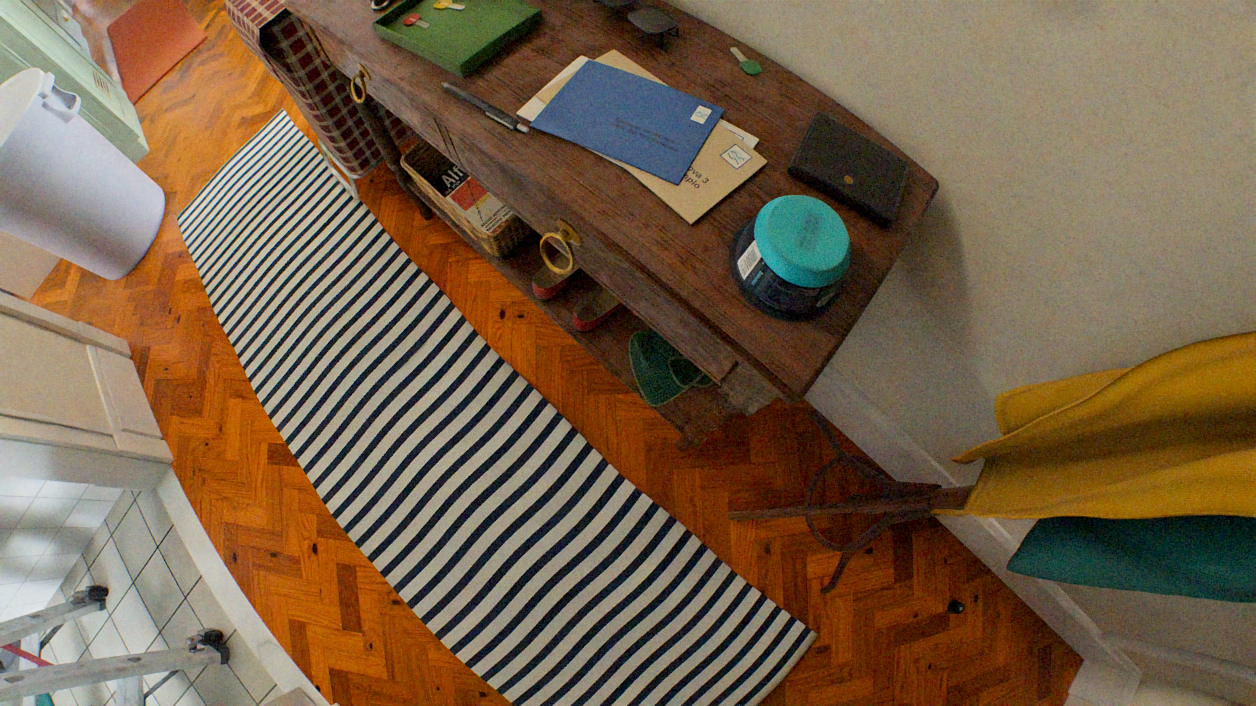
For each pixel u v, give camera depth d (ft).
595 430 3.835
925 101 1.390
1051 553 1.147
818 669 3.223
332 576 3.357
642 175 1.456
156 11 6.251
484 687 3.144
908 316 2.330
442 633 3.243
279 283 4.140
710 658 3.245
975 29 1.041
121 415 3.146
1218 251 0.799
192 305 4.082
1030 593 3.098
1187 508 0.567
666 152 1.477
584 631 3.315
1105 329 1.332
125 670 2.008
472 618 3.299
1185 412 0.671
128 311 4.040
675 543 3.539
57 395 2.488
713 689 3.156
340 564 3.397
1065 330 1.517
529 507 3.604
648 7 1.641
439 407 3.820
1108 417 0.902
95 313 4.019
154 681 2.769
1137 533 0.852
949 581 3.423
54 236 3.031
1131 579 0.804
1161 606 1.814
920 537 3.562
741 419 3.881
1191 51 0.598
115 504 3.321
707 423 2.409
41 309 2.736
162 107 5.166
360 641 3.192
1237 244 0.741
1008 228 1.473
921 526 3.593
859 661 3.230
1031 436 1.238
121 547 3.182
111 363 3.427
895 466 3.540
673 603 3.390
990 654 3.161
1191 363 0.659
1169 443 0.787
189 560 3.244
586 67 1.596
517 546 3.513
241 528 3.409
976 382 2.219
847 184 1.420
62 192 2.886
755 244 1.238
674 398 3.260
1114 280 1.186
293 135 4.738
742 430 3.854
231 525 3.407
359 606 3.294
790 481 3.730
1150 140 0.814
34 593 2.652
